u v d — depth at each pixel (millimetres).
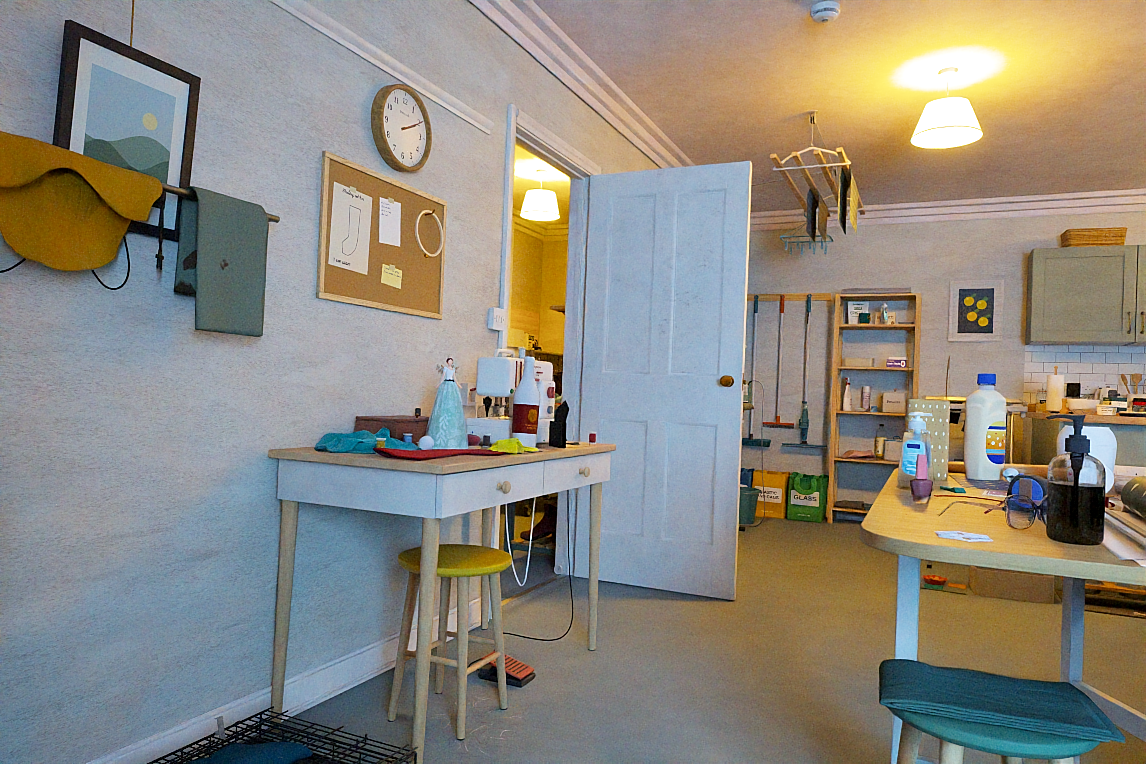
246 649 2022
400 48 2517
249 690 2035
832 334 6279
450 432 2239
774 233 6497
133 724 1739
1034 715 1174
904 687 1259
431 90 2646
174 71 1727
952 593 3859
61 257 1495
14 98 1476
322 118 2210
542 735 2086
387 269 2478
